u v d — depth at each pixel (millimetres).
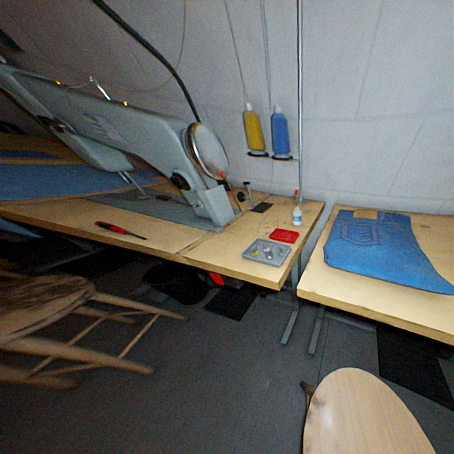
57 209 513
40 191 579
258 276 349
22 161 748
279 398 763
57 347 602
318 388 407
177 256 404
